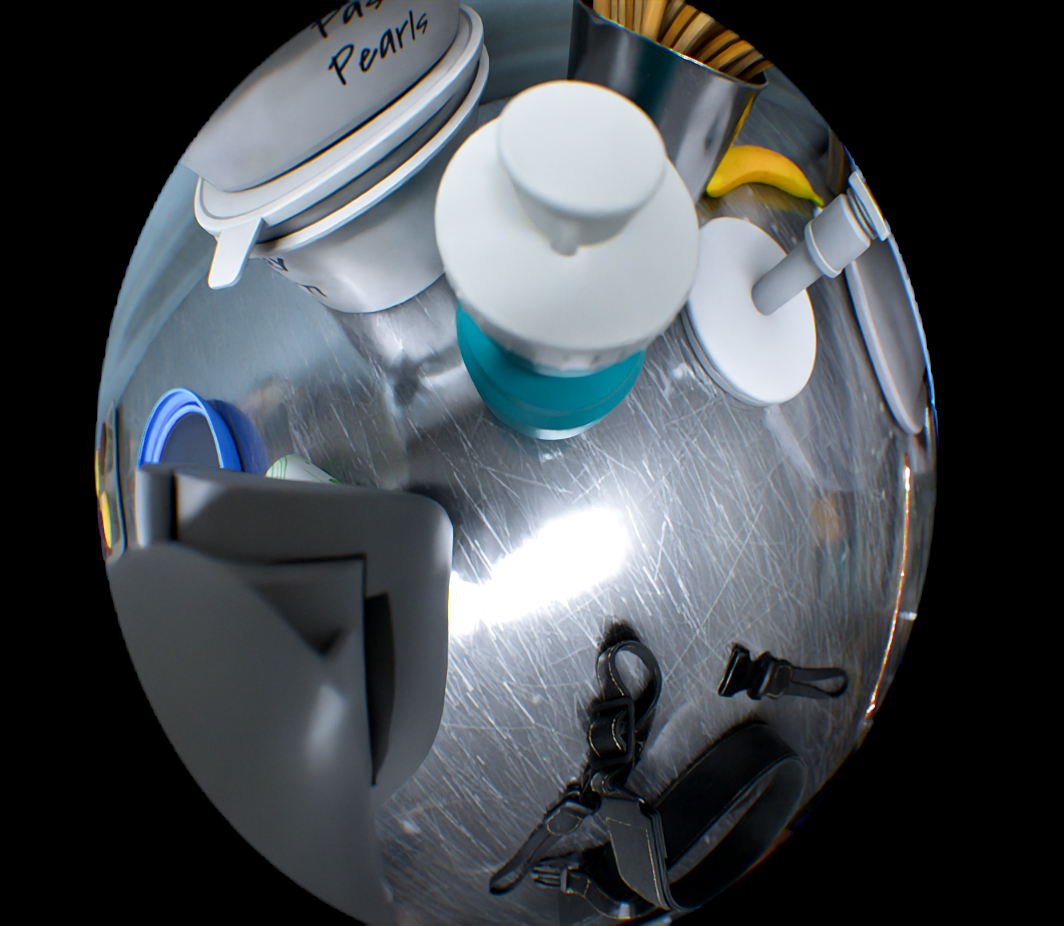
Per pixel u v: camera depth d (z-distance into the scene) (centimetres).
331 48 6.6
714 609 24.2
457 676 24.3
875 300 21.9
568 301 8.7
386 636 9.8
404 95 11.7
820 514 24.3
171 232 23.8
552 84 6.6
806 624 23.8
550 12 23.4
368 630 10.0
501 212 8.7
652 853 13.5
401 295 24.5
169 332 26.4
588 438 25.0
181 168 16.1
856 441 24.5
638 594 24.4
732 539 24.4
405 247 19.7
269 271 26.2
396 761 9.4
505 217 8.7
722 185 23.5
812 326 22.8
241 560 6.0
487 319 8.9
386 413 25.3
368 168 12.7
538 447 25.0
